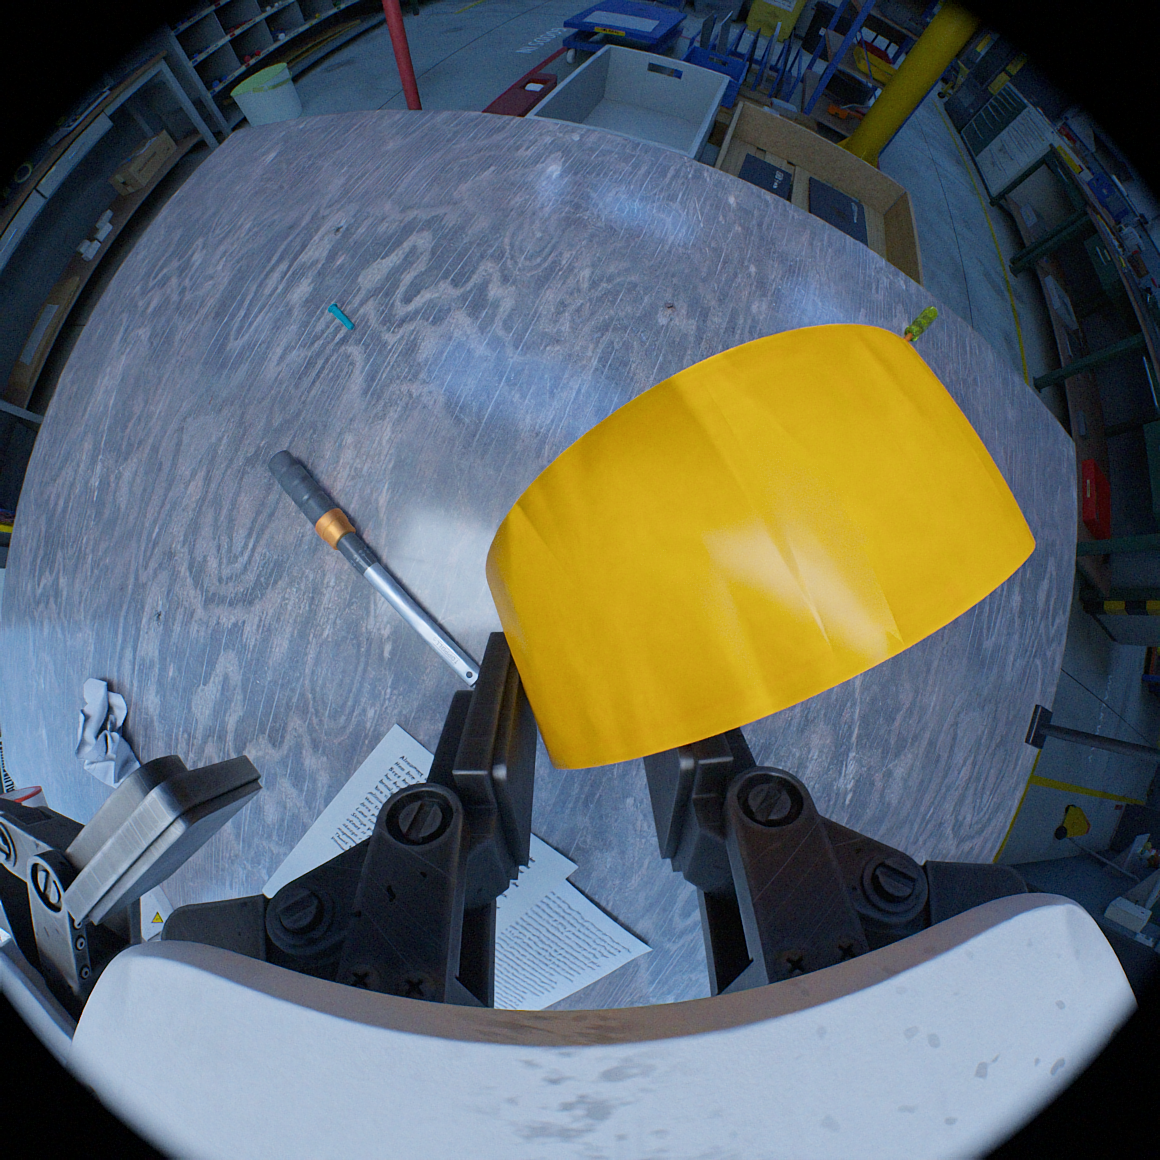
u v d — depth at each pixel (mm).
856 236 1075
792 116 1128
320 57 1131
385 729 343
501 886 58
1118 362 1003
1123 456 1080
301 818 335
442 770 64
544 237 362
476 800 57
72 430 315
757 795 51
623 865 354
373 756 341
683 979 355
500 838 58
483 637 351
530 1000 343
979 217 1403
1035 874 1130
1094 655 1362
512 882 345
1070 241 1097
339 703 341
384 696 344
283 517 341
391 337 350
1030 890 970
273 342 341
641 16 953
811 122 1151
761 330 374
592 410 360
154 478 329
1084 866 1148
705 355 369
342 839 336
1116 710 1400
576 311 362
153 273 326
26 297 645
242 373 339
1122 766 1427
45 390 1005
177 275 330
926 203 1350
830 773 369
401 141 354
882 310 388
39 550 307
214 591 334
